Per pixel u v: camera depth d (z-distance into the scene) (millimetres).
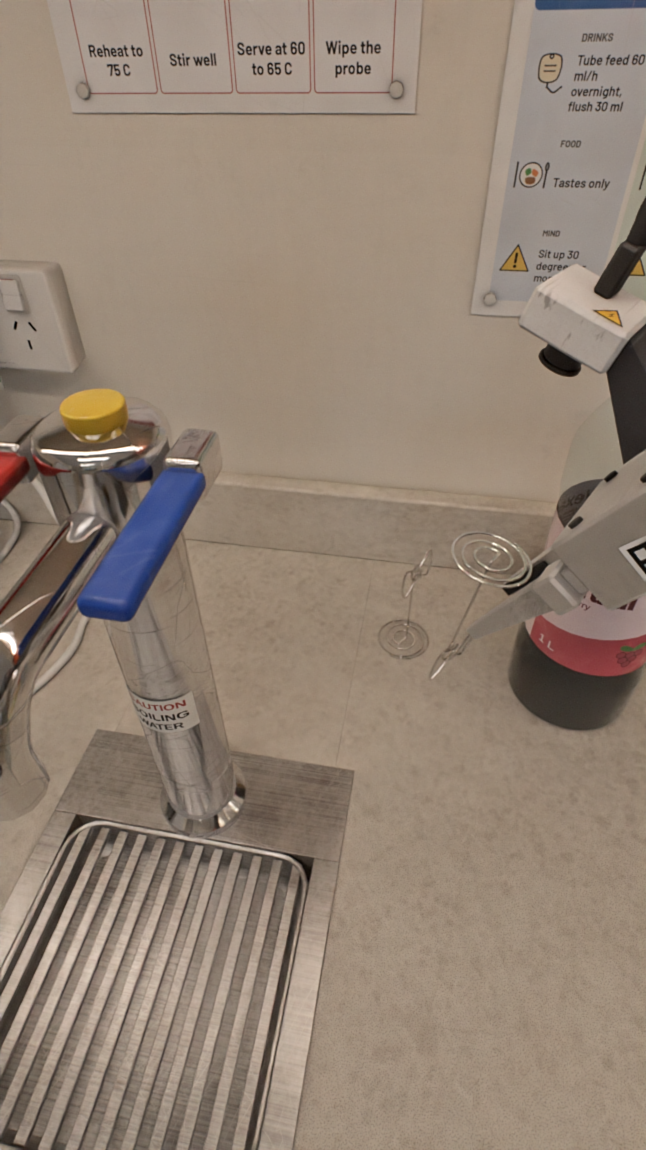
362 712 444
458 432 487
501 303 417
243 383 494
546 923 341
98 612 169
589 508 257
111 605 167
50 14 359
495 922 342
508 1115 283
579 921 342
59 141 403
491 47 334
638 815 385
